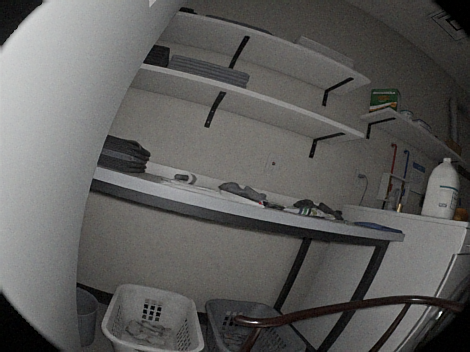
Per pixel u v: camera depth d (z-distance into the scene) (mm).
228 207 577
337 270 1056
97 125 378
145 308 999
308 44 1051
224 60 1218
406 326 517
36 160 211
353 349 654
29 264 209
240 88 921
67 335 311
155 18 378
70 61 200
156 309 1013
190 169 1171
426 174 1571
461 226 528
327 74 1153
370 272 732
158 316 1007
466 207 1797
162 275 1122
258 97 937
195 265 1163
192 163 1174
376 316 679
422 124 1314
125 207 1095
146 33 386
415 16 1250
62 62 185
